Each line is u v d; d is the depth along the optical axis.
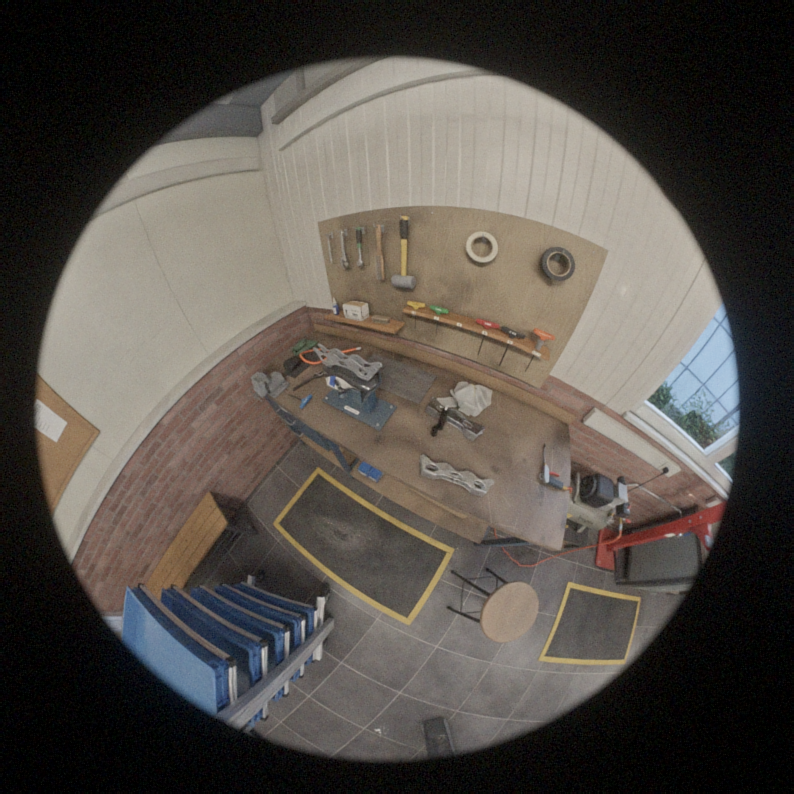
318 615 0.733
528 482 0.598
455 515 1.175
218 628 0.244
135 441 0.467
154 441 0.588
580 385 0.604
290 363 1.054
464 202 0.402
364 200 0.537
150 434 0.560
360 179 0.455
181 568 0.578
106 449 0.335
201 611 0.275
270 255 0.921
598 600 0.498
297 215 0.700
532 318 0.561
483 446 0.719
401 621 0.812
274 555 1.106
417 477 0.660
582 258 0.295
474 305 0.673
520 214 0.336
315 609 0.695
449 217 0.454
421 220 0.509
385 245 0.659
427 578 1.016
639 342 0.303
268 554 1.104
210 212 0.426
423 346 1.020
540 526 0.482
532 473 0.618
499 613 0.455
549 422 0.763
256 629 0.380
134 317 0.369
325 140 0.302
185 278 0.538
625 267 0.210
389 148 0.308
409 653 0.636
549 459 0.643
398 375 1.003
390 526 1.288
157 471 0.616
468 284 0.622
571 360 0.575
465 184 0.344
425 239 0.565
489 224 0.406
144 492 0.522
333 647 0.661
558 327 0.512
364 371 0.701
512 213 0.349
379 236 0.605
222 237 0.584
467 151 0.237
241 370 1.041
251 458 1.356
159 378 0.619
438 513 1.197
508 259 0.464
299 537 1.220
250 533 1.130
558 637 0.442
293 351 1.198
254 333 1.002
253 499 1.402
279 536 1.214
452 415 0.781
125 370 0.406
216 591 0.521
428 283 0.710
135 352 0.438
